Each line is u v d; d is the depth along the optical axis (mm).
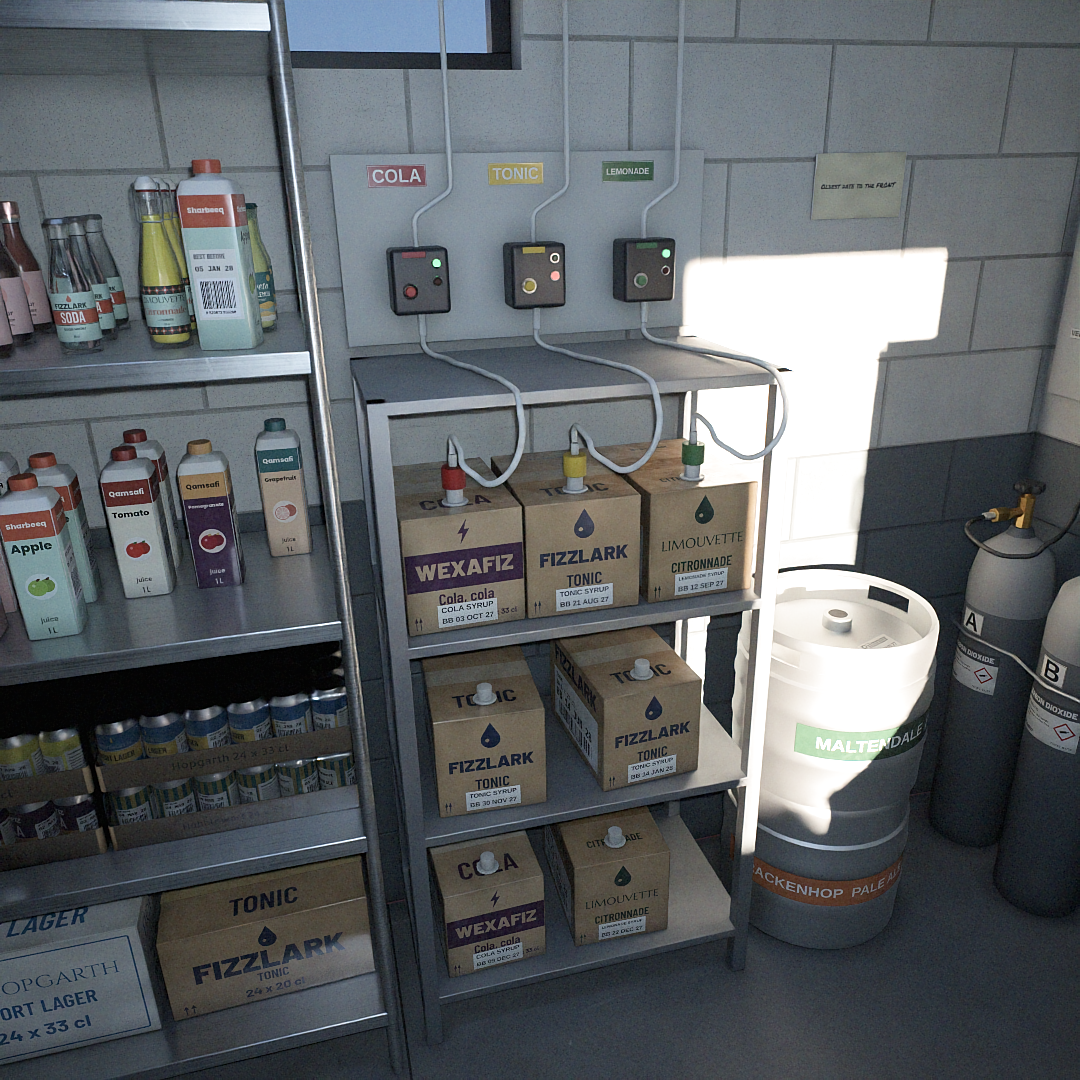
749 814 1738
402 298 1525
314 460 1676
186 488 1379
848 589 2015
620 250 1616
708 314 1773
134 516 1373
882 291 1853
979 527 2144
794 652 1785
